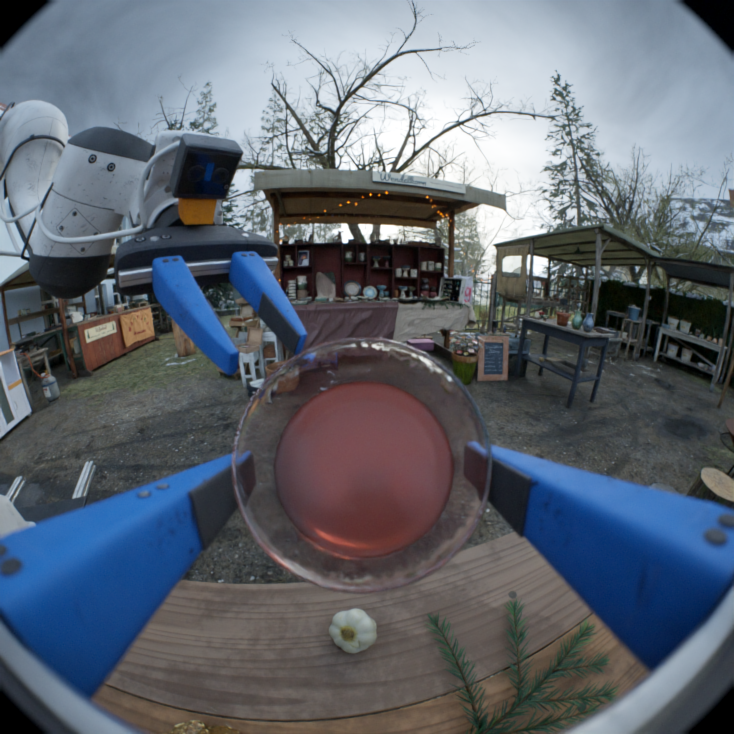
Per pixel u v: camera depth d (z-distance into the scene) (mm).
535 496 54
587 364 3567
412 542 92
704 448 1182
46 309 3236
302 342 144
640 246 2825
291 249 3343
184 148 110
